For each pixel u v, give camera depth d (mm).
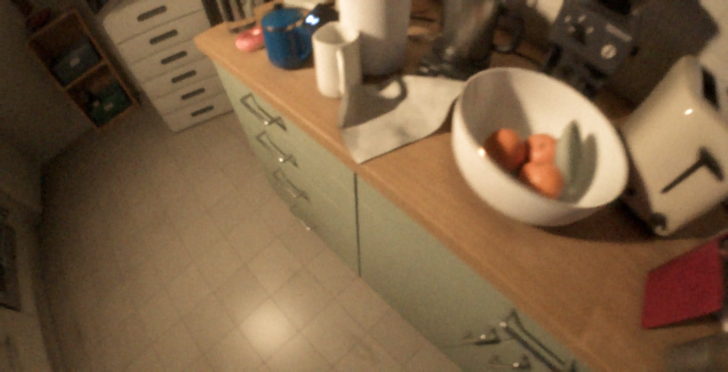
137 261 1223
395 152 394
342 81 384
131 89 1944
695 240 295
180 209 1385
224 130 1689
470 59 420
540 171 291
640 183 289
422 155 390
